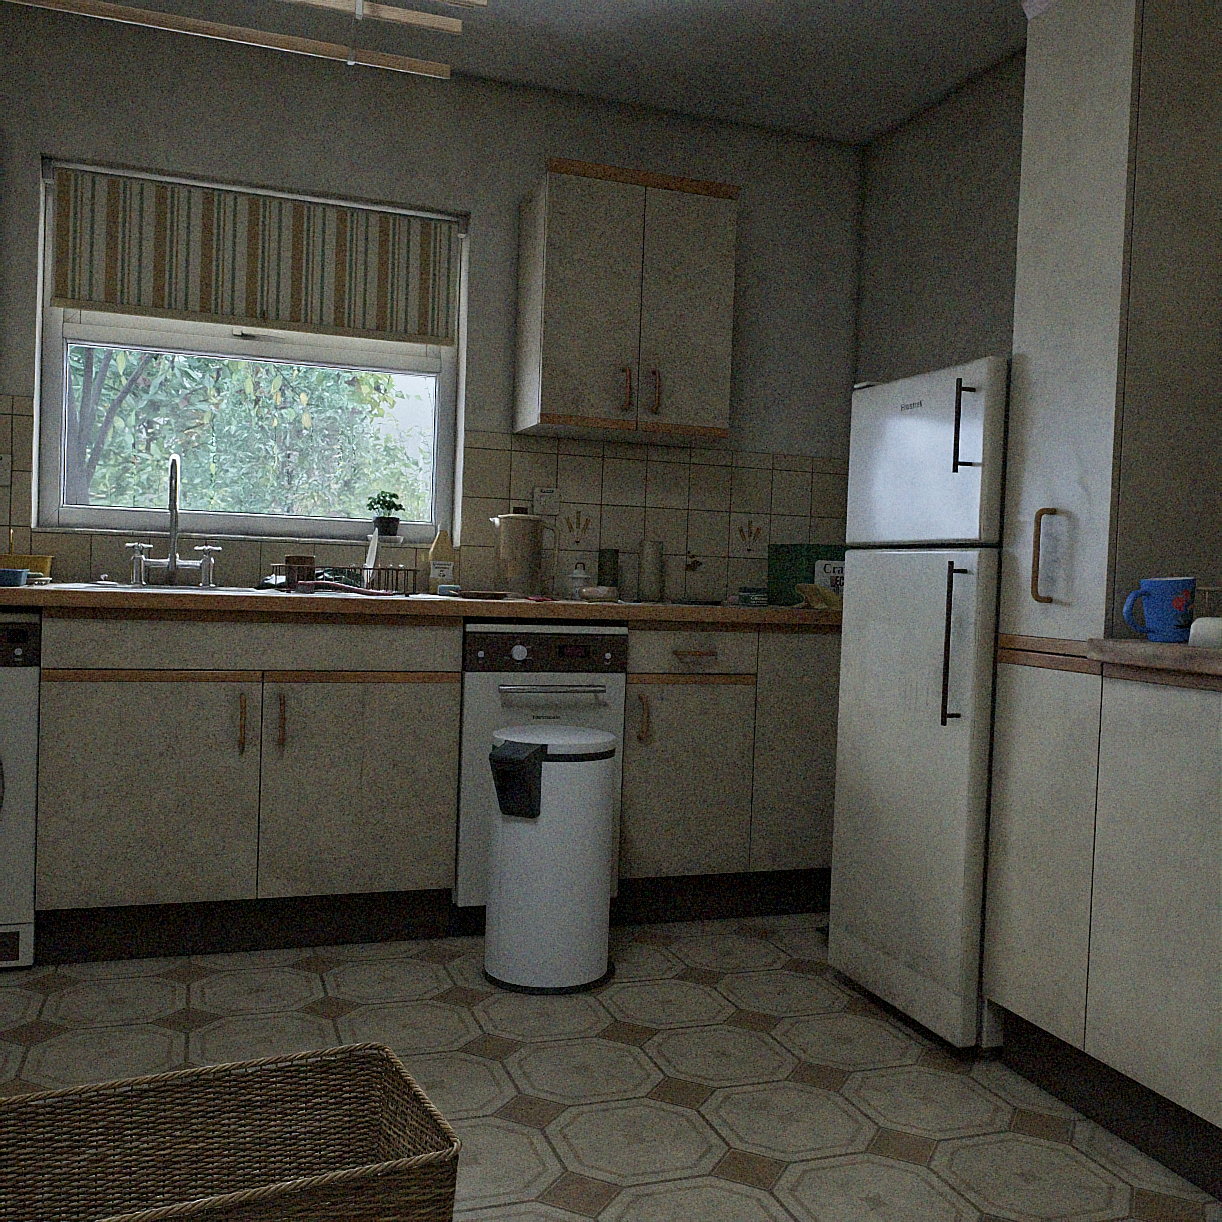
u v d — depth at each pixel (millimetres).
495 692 3093
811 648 3421
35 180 3222
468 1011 2640
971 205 3487
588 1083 2291
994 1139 2122
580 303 3416
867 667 2788
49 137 3229
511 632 3105
